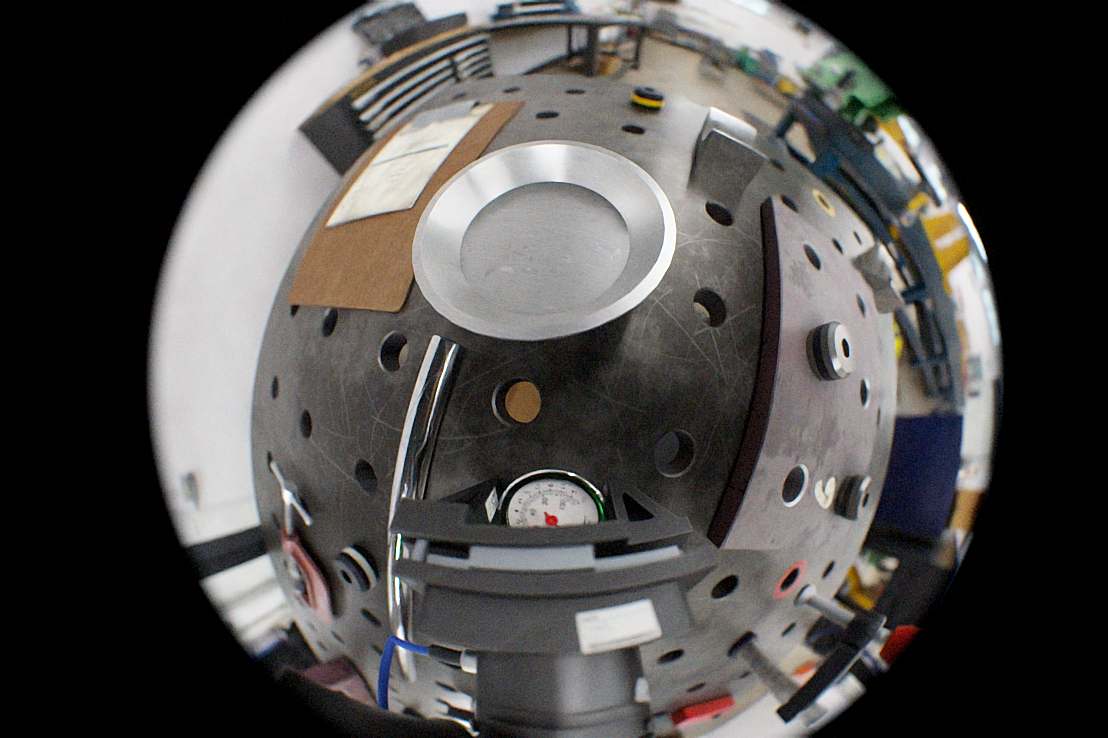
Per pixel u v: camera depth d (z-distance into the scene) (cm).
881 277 12.6
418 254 10.8
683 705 9.7
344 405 13.7
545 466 11.4
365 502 13.0
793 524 11.3
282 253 54.2
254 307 46.6
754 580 12.6
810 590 9.2
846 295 13.3
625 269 13.2
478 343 14.3
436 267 11.5
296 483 12.7
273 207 33.8
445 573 5.2
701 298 16.5
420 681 9.8
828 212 17.0
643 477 13.6
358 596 11.6
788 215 13.9
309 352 14.1
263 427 13.1
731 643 11.6
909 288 58.3
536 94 18.0
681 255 15.1
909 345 110.6
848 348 10.0
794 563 12.6
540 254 13.5
